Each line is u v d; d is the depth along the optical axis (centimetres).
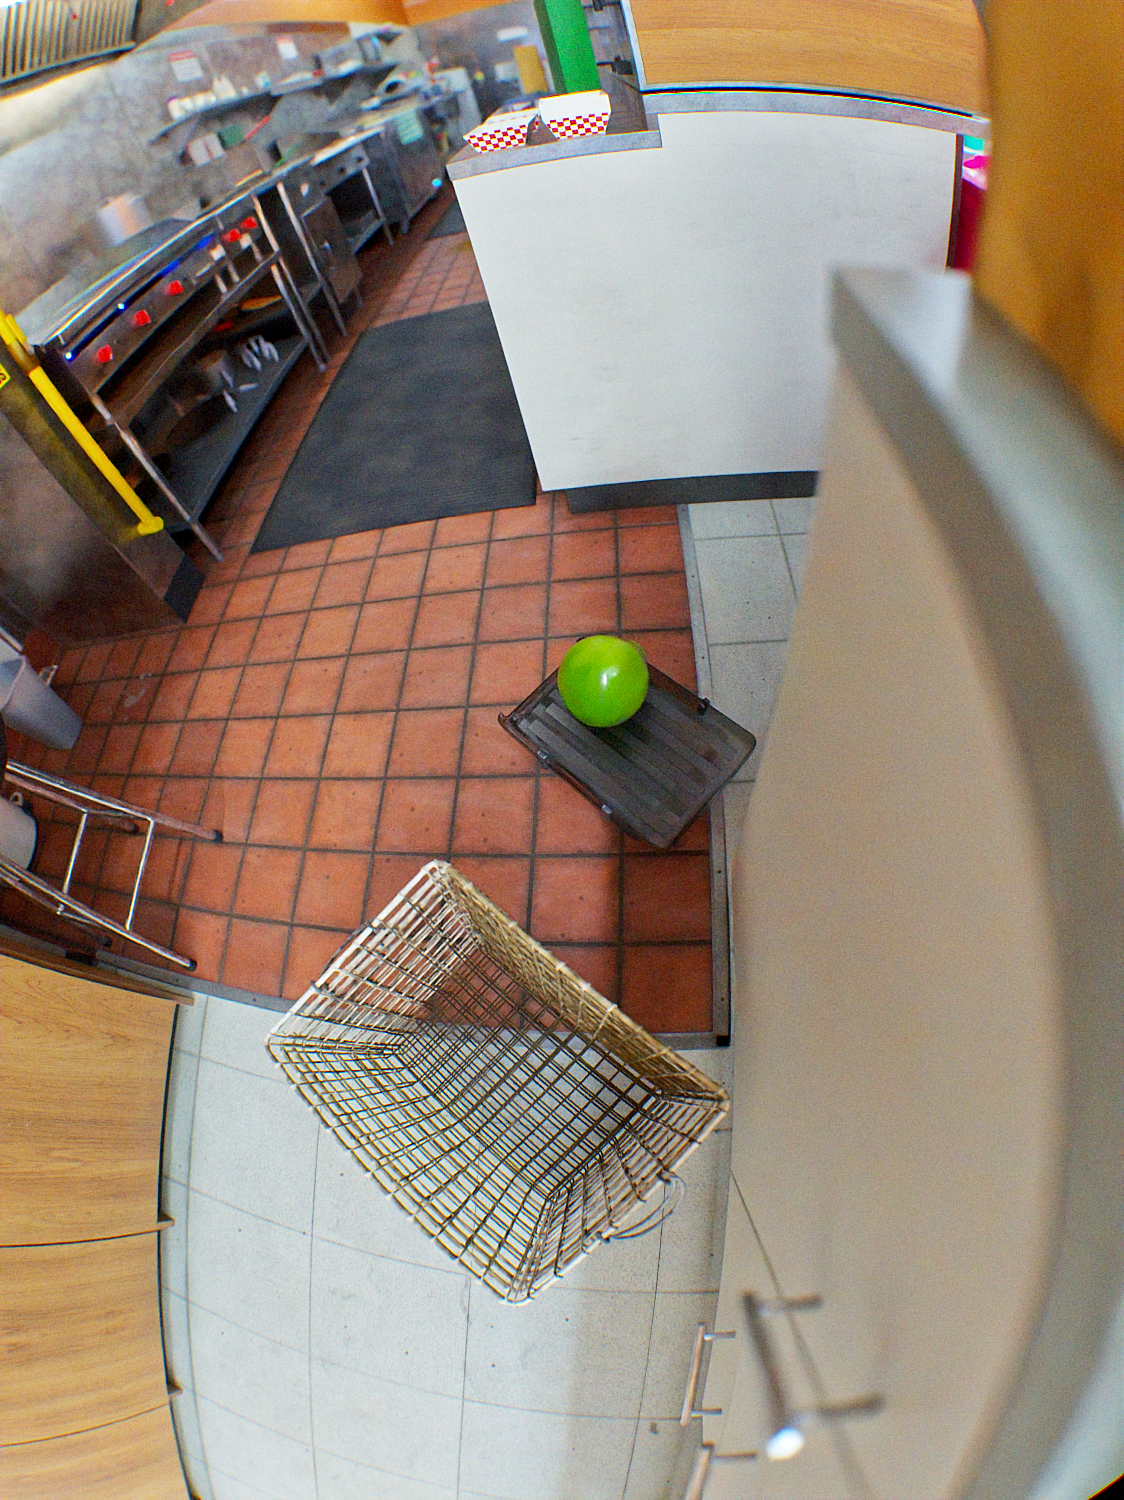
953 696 16.0
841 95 59.6
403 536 162.1
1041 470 11.8
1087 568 10.1
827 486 27.5
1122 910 7.3
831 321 21.6
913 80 51.0
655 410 123.2
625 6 51.5
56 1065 65.8
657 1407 47.7
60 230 147.1
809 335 102.0
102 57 120.7
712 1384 39.7
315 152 275.6
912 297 17.3
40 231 137.5
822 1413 8.4
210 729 141.8
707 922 95.4
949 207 70.2
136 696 155.7
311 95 304.0
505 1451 44.3
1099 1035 7.1
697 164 75.7
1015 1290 5.8
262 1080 93.8
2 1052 56.6
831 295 20.7
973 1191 9.9
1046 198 10.9
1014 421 12.9
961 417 13.3
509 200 85.0
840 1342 13.8
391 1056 93.4
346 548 165.3
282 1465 38.9
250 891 116.0
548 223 88.7
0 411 95.2
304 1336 62.4
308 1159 84.3
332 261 234.3
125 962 111.7
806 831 37.7
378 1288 68.7
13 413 99.0
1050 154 9.3
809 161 70.9
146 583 150.3
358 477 181.7
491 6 452.0
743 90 62.9
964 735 15.3
